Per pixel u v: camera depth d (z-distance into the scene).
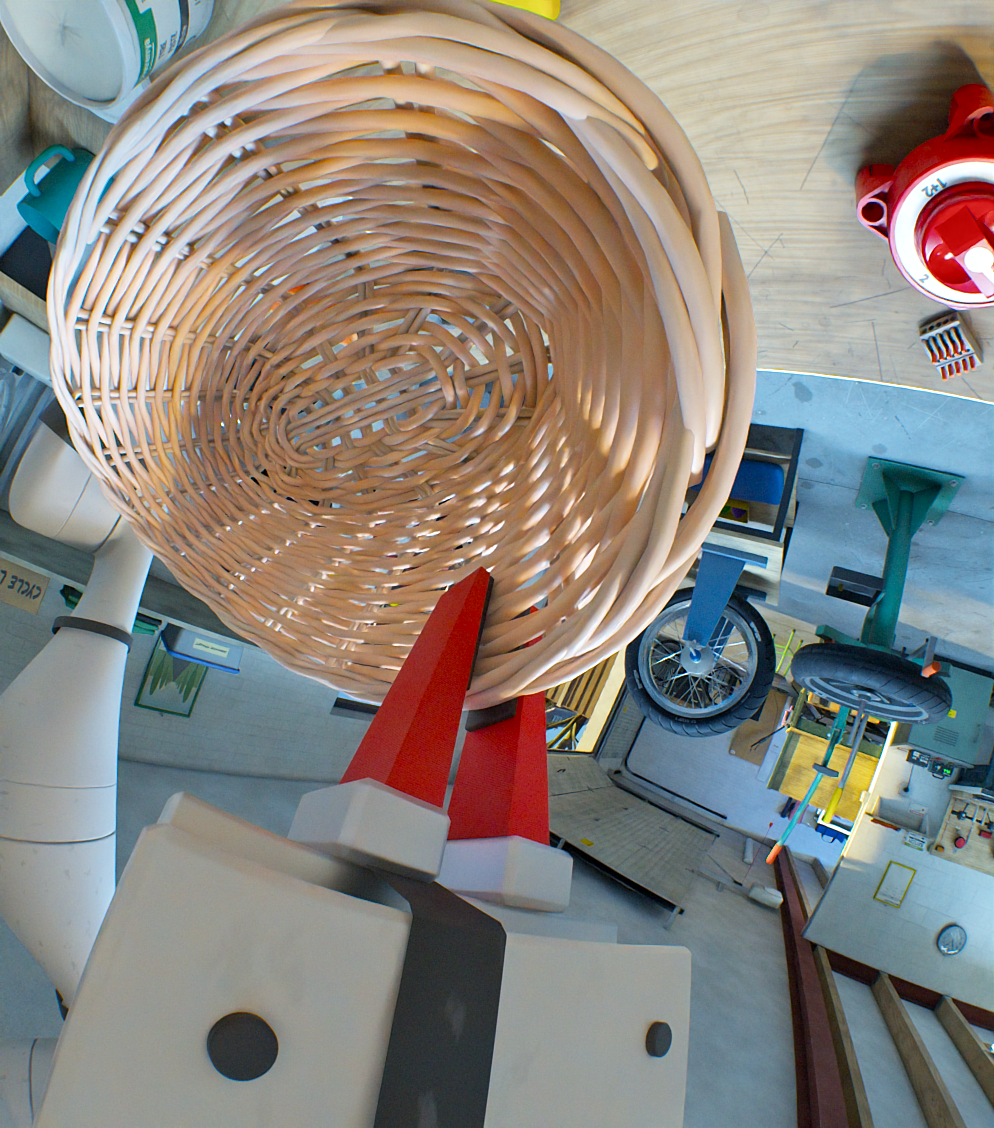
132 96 0.183
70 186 0.254
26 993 0.467
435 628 0.098
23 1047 0.092
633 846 3.558
